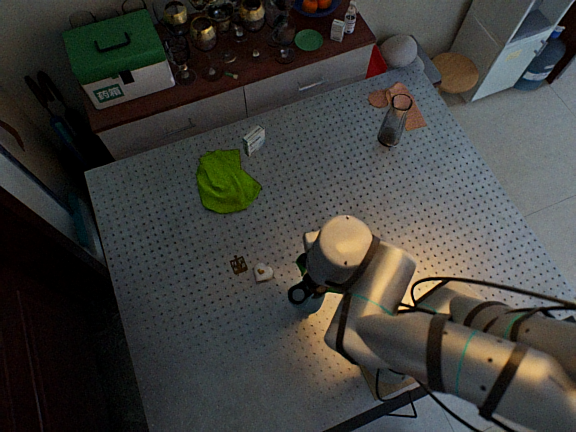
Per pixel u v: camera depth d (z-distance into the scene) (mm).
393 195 1480
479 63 2458
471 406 2006
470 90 2611
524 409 572
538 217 2397
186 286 1345
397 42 2204
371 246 767
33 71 1704
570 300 1340
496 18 2227
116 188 1481
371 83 1675
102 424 1868
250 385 1232
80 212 1885
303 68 1671
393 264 775
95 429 1779
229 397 1218
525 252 1402
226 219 1438
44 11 1521
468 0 2402
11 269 1601
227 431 1184
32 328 1581
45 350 1612
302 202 1466
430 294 946
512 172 2511
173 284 1347
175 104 1559
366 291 758
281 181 1500
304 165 1525
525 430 1969
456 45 2585
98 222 1429
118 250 1391
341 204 1465
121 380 2032
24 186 1548
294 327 1298
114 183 1488
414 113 1616
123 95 1526
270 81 1659
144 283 1348
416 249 1402
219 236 1413
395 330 694
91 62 1386
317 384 1245
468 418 1986
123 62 1407
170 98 1567
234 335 1287
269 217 1443
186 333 1288
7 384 1315
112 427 1953
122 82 1476
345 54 1700
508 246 1409
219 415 1200
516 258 1393
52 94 1832
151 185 1487
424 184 1499
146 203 1459
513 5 2101
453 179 1508
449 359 635
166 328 1293
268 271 1329
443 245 1408
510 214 1456
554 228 2371
